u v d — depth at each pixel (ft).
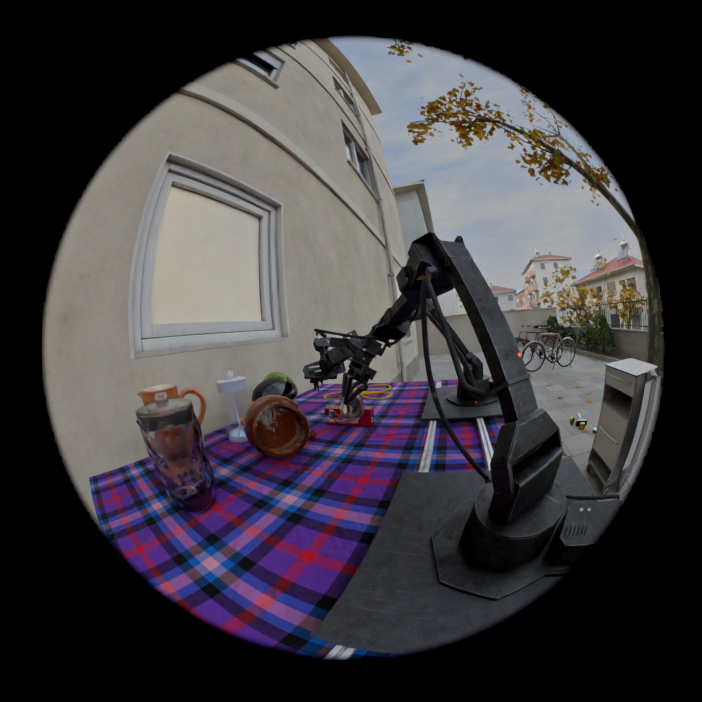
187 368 2.343
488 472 1.112
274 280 4.268
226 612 0.251
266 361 3.743
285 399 1.884
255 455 1.880
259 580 0.538
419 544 0.706
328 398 3.750
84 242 0.747
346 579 0.599
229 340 3.211
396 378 12.470
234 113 2.229
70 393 0.717
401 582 0.501
